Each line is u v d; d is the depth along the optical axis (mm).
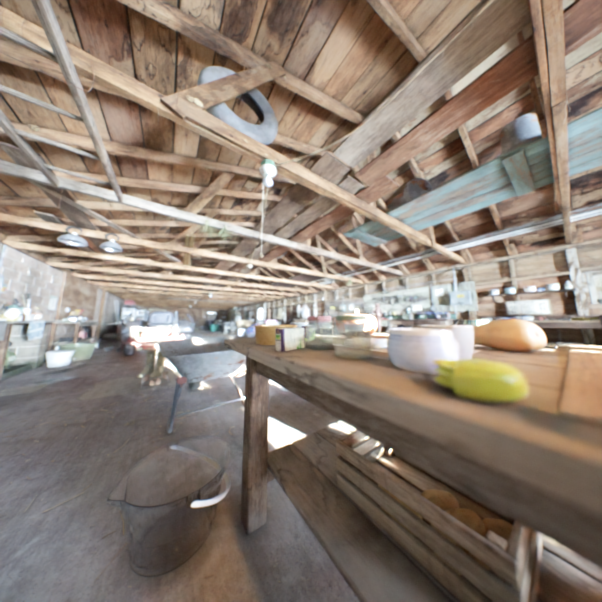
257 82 1387
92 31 1168
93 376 2323
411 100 1052
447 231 3499
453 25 1576
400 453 258
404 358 278
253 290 7619
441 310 4132
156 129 1852
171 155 2150
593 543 142
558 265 2992
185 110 1045
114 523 639
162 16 1110
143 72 1414
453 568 369
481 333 489
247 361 709
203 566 527
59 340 4014
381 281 5378
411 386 218
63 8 1066
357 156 1410
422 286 4578
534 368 298
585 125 1194
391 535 444
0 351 2110
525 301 3175
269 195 3512
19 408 1480
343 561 402
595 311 2703
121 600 463
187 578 503
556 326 2561
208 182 2794
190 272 8037
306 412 1405
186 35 1208
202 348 1862
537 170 1555
